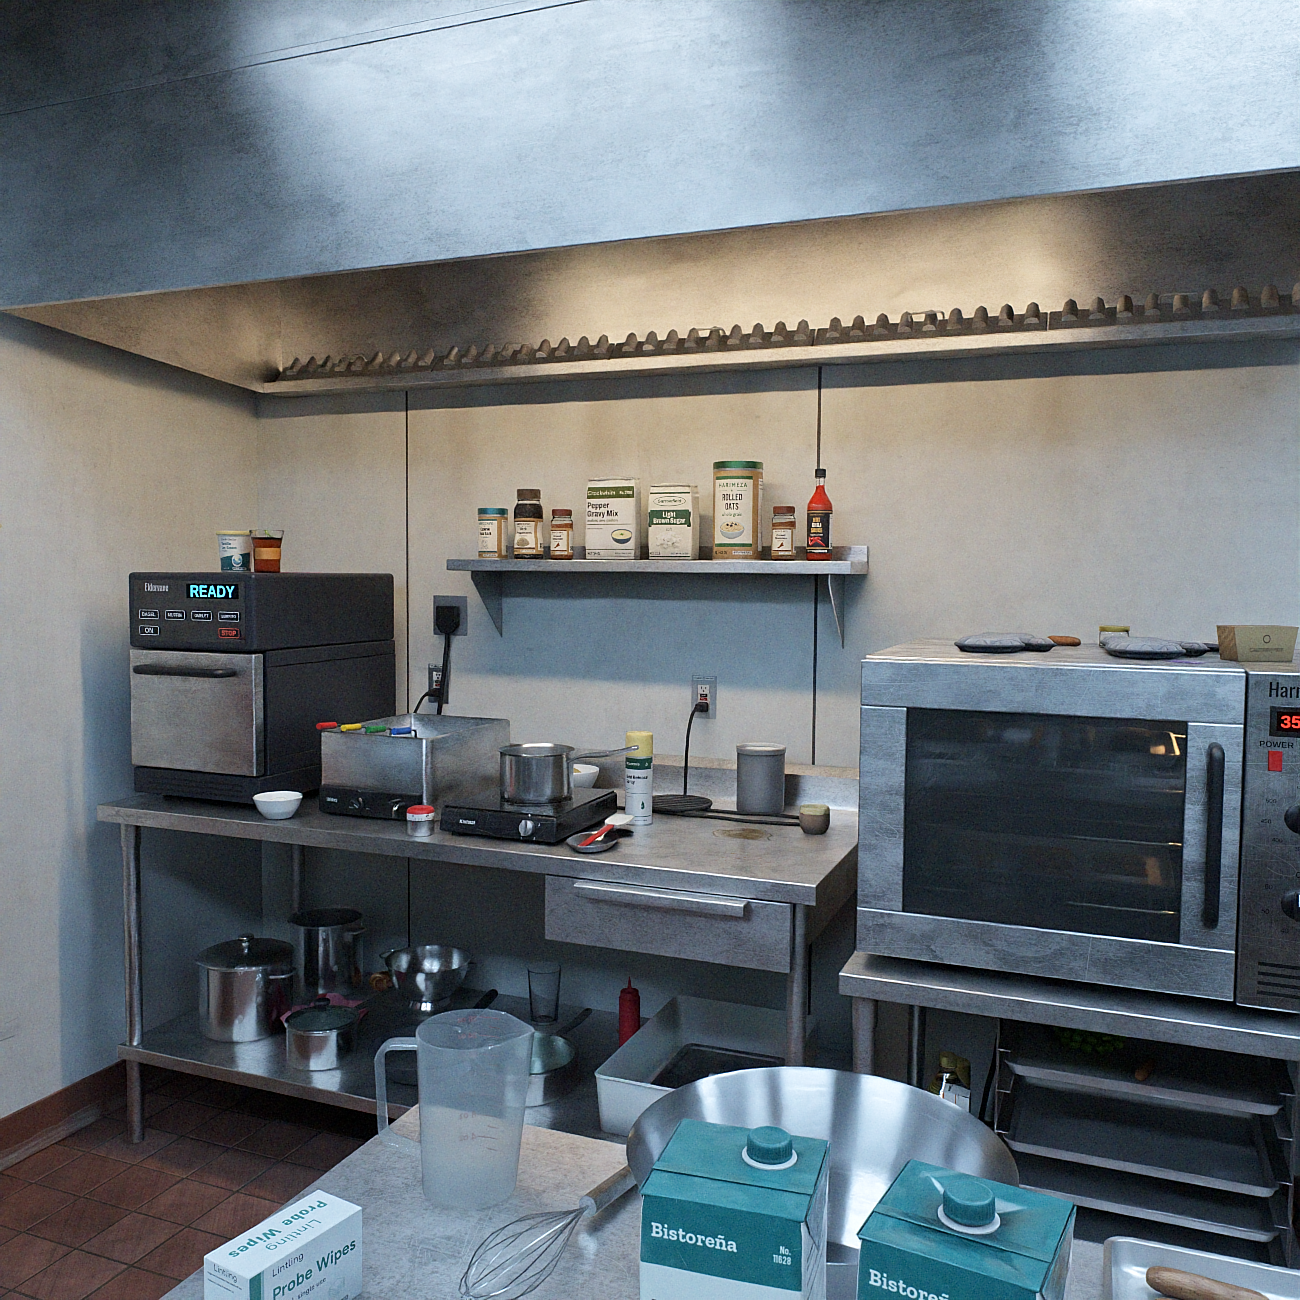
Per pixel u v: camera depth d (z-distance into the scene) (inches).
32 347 111.50
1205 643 91.96
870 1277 23.51
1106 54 67.49
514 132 82.13
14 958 111.63
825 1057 114.00
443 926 134.33
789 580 116.71
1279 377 99.48
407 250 85.94
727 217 76.58
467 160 83.66
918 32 71.40
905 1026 114.58
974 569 109.84
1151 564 104.03
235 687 109.90
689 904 89.08
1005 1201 24.91
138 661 114.31
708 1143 27.33
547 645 127.36
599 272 121.49
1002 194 70.05
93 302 112.14
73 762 117.31
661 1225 25.07
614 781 123.24
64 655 115.93
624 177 79.17
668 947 91.38
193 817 108.85
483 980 132.68
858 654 114.43
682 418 120.09
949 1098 87.11
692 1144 27.27
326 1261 34.84
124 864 114.55
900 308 110.04
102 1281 93.96
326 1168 111.98
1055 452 106.59
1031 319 104.51
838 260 112.01
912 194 72.04
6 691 109.97
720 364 113.83
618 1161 44.34
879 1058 115.73
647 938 92.03
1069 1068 85.02
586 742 126.18
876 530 113.14
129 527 123.06
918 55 71.47
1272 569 100.43
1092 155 68.06
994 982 81.84
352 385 130.09
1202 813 75.20
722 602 119.50
